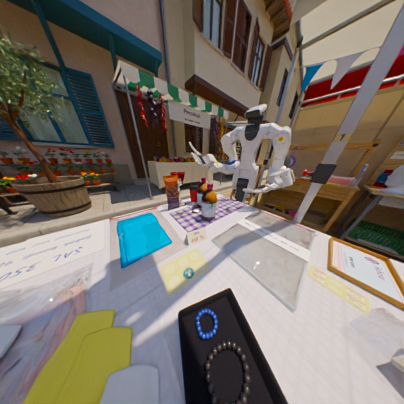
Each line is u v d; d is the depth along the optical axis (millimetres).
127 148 2967
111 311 202
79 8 1600
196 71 2929
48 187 1322
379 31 950
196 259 315
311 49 1170
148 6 2017
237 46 3418
